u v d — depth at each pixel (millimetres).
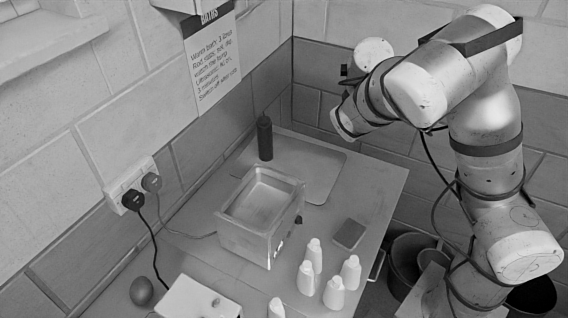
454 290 822
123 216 959
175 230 1105
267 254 937
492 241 678
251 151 1357
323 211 1151
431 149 1541
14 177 664
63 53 635
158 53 880
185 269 1008
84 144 781
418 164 1623
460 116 559
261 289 962
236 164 1307
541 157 1336
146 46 840
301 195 1030
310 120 1776
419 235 1818
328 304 910
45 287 813
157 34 858
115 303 940
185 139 1092
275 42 1407
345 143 1758
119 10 746
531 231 645
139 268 1012
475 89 510
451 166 1545
